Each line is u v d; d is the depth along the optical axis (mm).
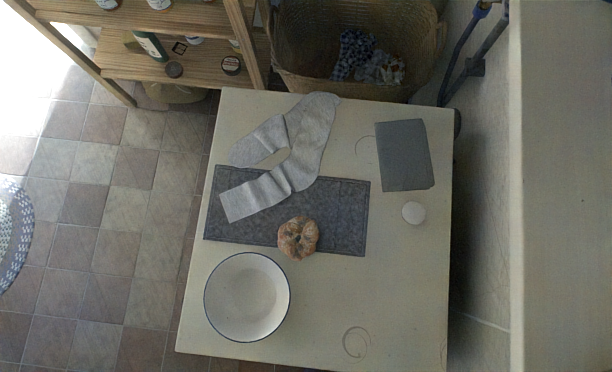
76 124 1723
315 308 724
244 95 825
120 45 1475
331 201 766
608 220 287
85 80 1773
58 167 1678
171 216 1626
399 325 716
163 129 1716
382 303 725
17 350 1507
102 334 1520
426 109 815
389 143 787
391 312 721
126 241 1603
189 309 725
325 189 772
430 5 1103
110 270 1576
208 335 714
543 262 281
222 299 714
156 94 1699
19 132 1717
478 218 825
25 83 1772
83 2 1124
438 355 704
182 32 1103
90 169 1675
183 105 1742
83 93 1758
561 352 267
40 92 1761
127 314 1537
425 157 782
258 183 773
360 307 724
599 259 281
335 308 723
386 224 759
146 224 1620
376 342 709
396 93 1088
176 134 1710
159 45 1358
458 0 1150
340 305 725
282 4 1106
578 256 281
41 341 1515
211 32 1099
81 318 1534
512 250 297
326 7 1192
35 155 1692
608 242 284
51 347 1509
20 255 1586
